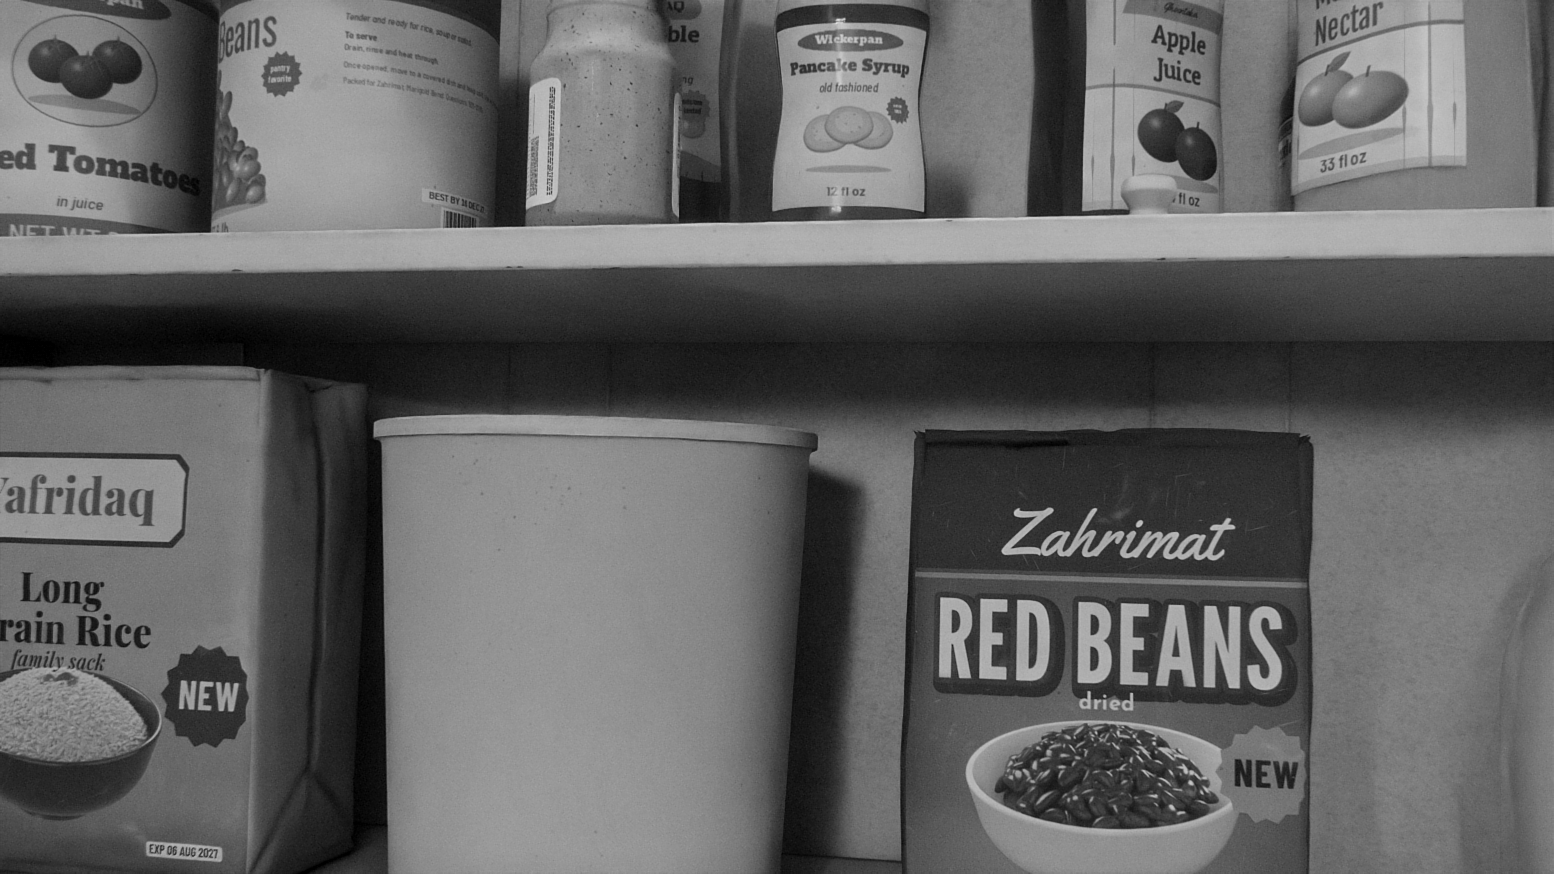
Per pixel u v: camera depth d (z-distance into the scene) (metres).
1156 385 0.928
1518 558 0.880
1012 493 0.733
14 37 0.845
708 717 0.737
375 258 0.703
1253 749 0.708
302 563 0.850
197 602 0.818
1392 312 0.764
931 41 0.969
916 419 0.959
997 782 0.721
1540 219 0.597
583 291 0.753
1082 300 0.746
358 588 0.912
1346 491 0.902
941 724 0.728
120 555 0.828
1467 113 0.661
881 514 0.960
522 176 1.024
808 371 0.975
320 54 0.794
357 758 1.028
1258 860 0.704
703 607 0.735
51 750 0.833
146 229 0.871
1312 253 0.615
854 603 0.961
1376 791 0.890
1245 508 0.716
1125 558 0.719
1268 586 0.711
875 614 0.958
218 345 1.066
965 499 0.737
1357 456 0.902
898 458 0.960
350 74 0.795
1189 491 0.721
